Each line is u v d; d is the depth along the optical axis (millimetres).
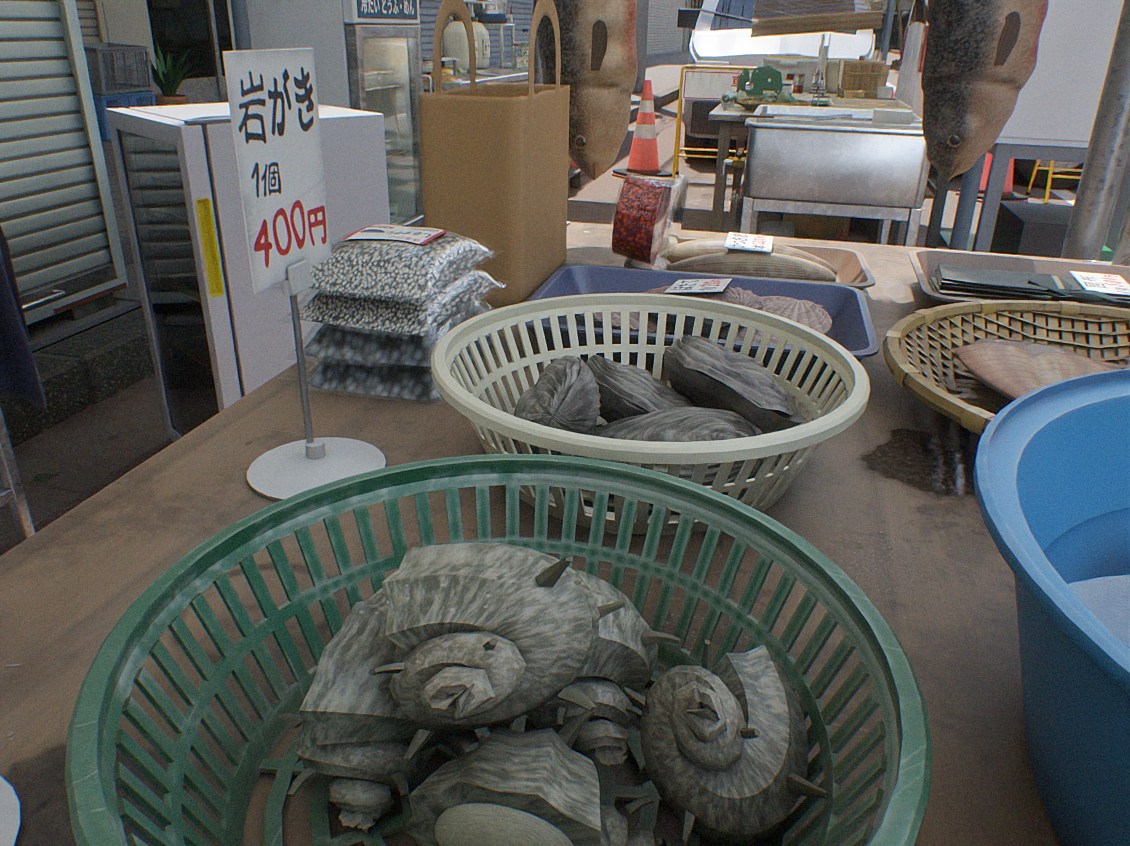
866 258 1092
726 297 748
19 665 378
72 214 2732
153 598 303
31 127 2551
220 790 319
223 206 1755
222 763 306
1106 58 2594
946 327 739
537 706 283
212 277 1800
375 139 1933
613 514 497
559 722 298
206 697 311
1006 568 462
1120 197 3602
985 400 666
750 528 364
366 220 1984
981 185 5985
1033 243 3027
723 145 3463
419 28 3237
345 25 2799
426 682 256
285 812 311
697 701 260
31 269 2599
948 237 3759
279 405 642
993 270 944
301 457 543
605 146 1065
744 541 365
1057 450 369
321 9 2782
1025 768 335
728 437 496
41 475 2140
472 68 933
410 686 264
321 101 2907
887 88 3951
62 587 431
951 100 945
